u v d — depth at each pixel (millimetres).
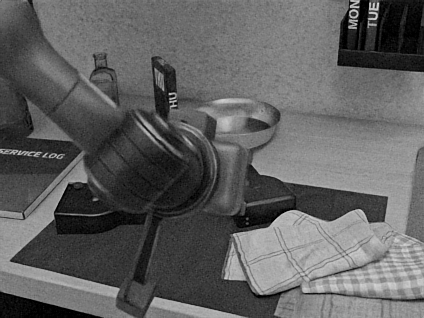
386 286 571
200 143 407
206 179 403
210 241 707
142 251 419
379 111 1002
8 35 298
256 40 1021
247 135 884
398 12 908
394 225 725
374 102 997
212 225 738
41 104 318
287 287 609
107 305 637
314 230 680
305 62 1008
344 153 901
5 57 304
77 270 667
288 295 607
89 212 720
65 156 896
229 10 1013
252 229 726
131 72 1142
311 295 590
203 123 433
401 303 574
